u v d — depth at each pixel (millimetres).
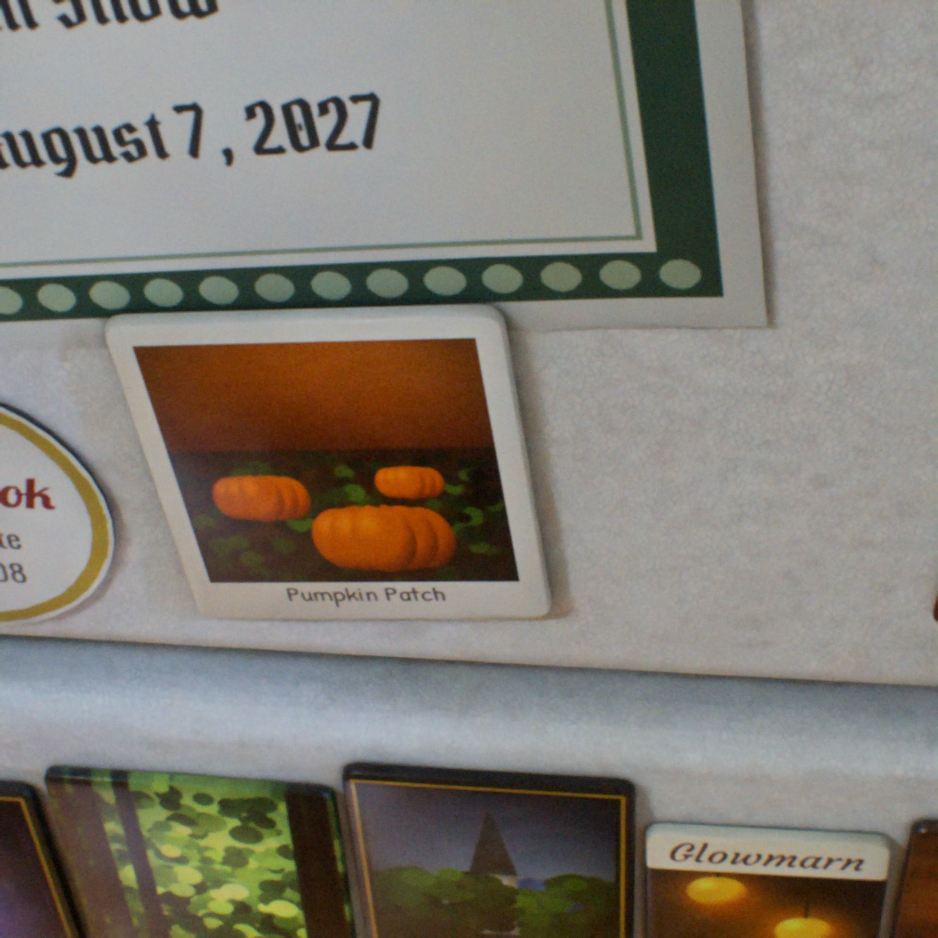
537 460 335
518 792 393
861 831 396
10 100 294
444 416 325
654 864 405
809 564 345
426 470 333
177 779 403
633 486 337
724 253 300
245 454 335
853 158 287
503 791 393
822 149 287
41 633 381
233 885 425
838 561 344
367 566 351
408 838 407
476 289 310
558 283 308
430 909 424
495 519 340
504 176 295
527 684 393
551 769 392
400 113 289
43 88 292
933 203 291
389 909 425
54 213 308
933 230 294
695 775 389
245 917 433
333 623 368
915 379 314
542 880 412
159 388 327
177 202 304
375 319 312
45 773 407
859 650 359
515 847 405
